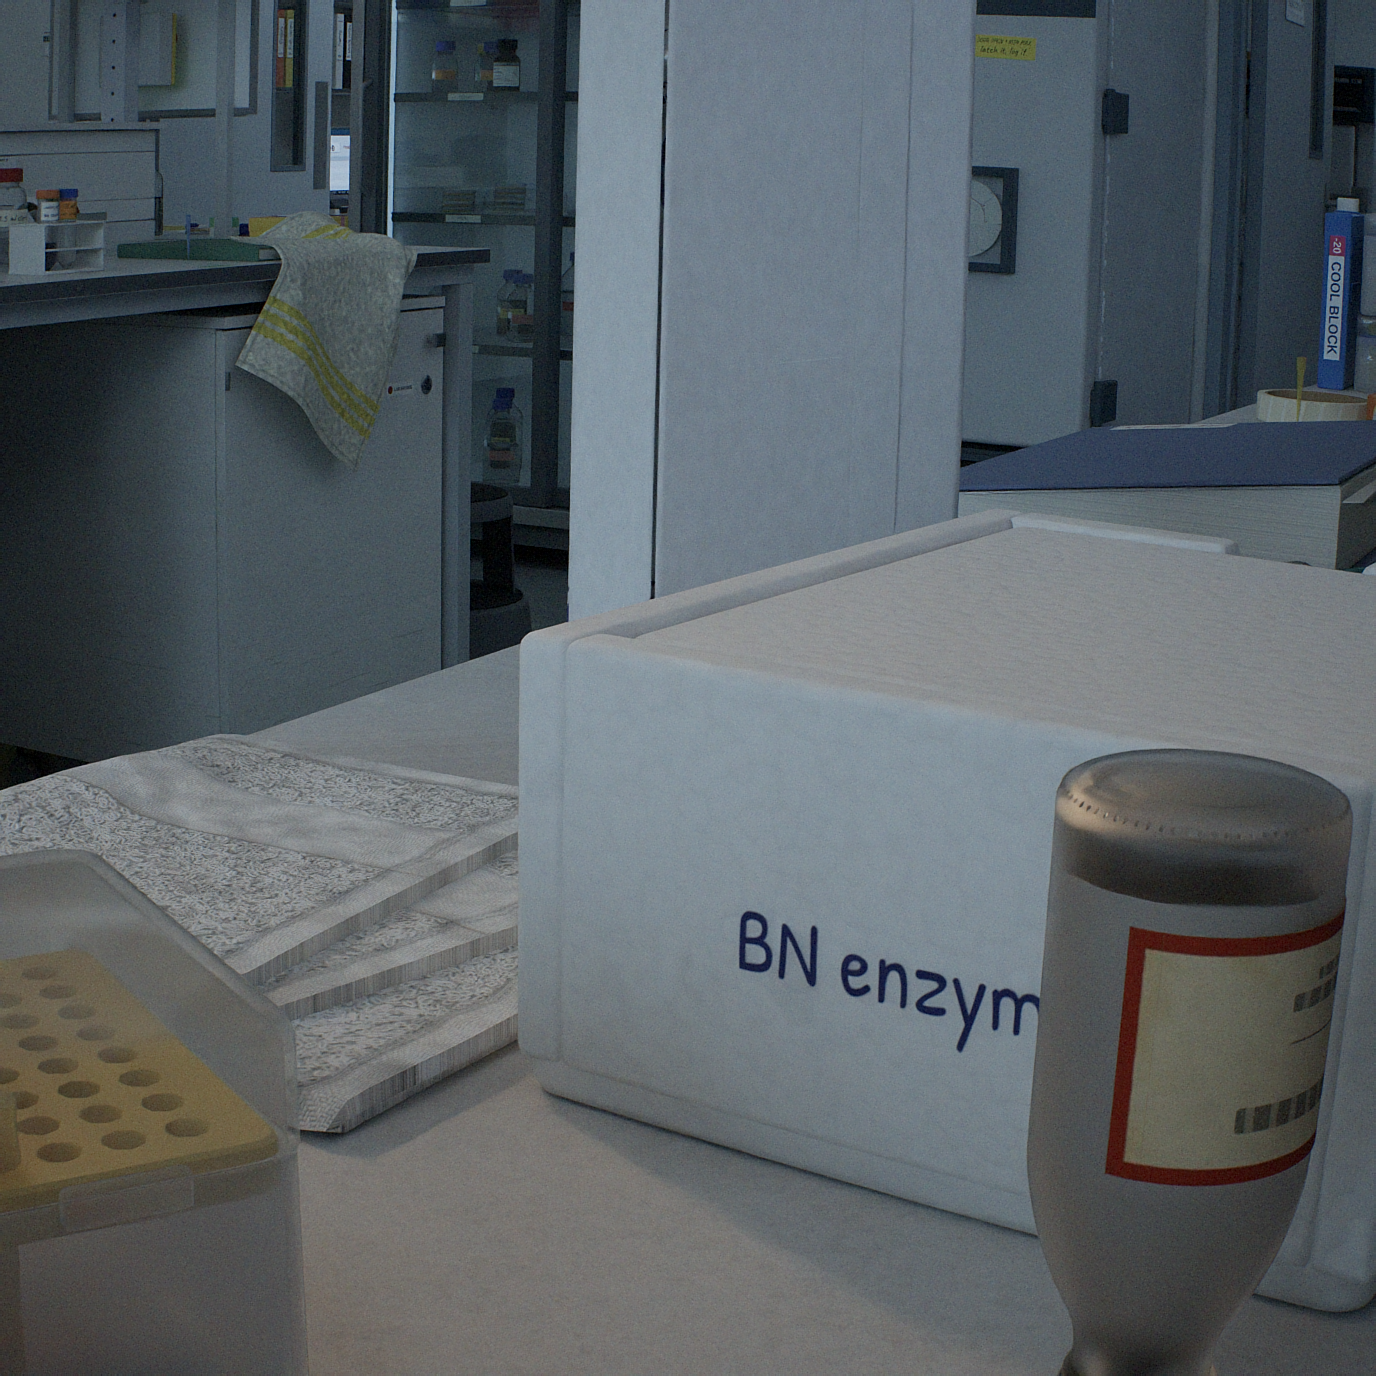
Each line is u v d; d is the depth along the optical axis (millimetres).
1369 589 466
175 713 3452
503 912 478
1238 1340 327
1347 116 7674
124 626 3470
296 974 438
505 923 472
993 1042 357
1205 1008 254
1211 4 5301
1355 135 7717
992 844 350
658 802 385
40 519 3518
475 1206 370
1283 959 254
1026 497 998
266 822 522
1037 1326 333
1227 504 954
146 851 497
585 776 393
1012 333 4794
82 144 3870
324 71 7921
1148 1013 256
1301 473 953
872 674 376
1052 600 442
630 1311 336
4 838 494
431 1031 423
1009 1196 361
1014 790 346
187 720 3442
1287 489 940
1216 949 252
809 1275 349
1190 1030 255
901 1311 338
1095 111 4612
